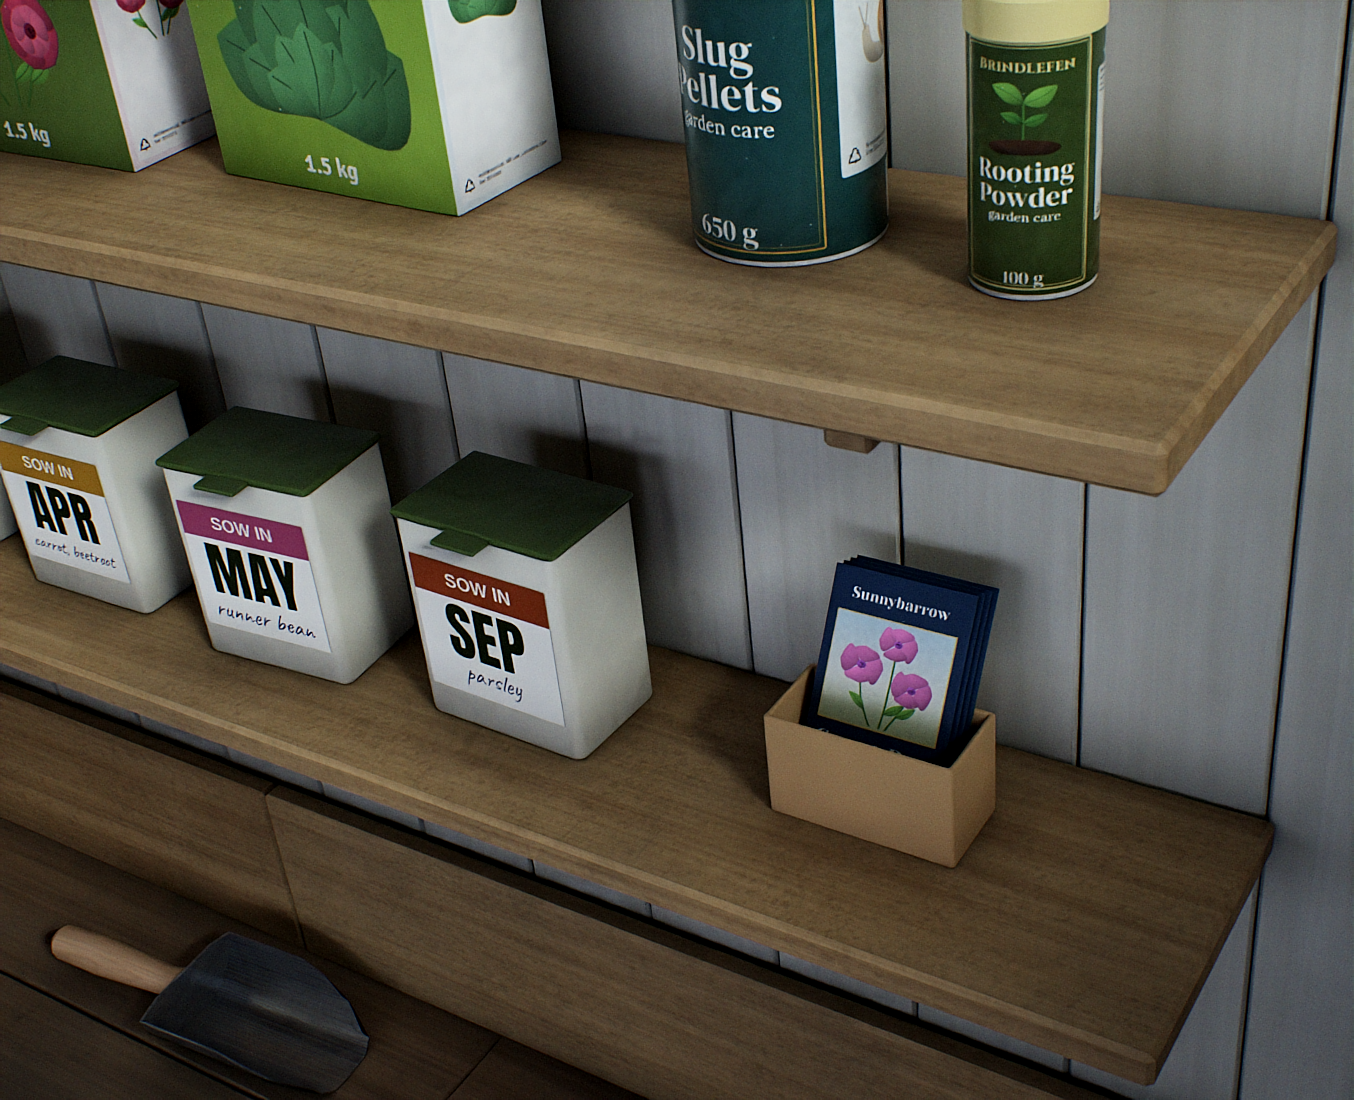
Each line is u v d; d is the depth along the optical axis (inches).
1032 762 36.37
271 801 52.25
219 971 54.27
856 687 34.89
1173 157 28.84
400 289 29.08
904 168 31.57
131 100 34.80
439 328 28.36
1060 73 24.62
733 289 27.83
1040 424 23.35
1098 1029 30.32
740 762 37.26
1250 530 31.46
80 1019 54.10
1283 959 35.89
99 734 55.85
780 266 28.31
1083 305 26.16
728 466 37.31
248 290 30.40
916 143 31.20
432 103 30.55
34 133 36.34
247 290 30.41
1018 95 24.84
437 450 41.97
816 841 34.98
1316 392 29.52
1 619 44.80
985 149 25.58
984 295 26.78
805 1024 43.88
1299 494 30.79
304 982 53.26
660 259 29.11
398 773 38.03
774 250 28.17
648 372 26.45
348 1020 52.43
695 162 28.34
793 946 33.20
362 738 39.20
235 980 54.32
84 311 46.71
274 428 40.71
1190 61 27.92
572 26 33.89
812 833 35.18
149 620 44.10
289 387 43.75
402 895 50.93
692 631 40.38
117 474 42.37
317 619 40.09
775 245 28.12
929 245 28.55
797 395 25.16
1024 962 31.77
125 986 55.11
